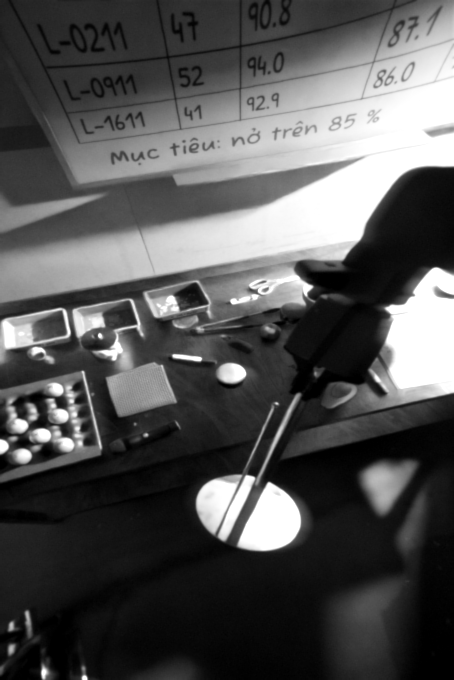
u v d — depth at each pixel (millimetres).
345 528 1749
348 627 1587
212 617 1602
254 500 695
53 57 832
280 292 1410
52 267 1339
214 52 883
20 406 1155
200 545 1724
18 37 805
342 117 1085
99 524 1780
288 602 1618
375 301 470
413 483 1849
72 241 1259
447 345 1261
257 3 845
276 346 1277
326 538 1729
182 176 1100
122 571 1684
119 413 1143
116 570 1687
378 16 925
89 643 1589
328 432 1797
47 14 791
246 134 1057
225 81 933
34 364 1260
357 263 469
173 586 1652
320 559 1689
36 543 1752
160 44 850
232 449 1762
